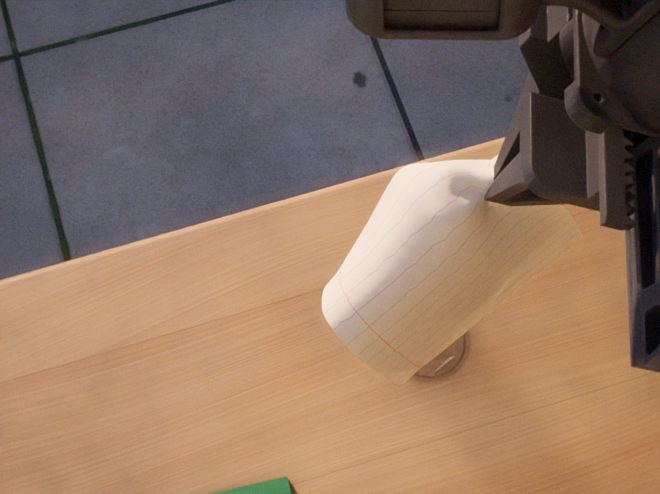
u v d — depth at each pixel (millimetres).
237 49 1575
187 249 588
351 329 460
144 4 1606
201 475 543
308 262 585
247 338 569
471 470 543
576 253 585
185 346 568
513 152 427
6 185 1499
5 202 1490
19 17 1600
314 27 1588
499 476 542
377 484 541
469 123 1527
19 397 559
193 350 567
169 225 1475
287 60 1568
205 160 1510
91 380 562
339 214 595
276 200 1487
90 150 1518
